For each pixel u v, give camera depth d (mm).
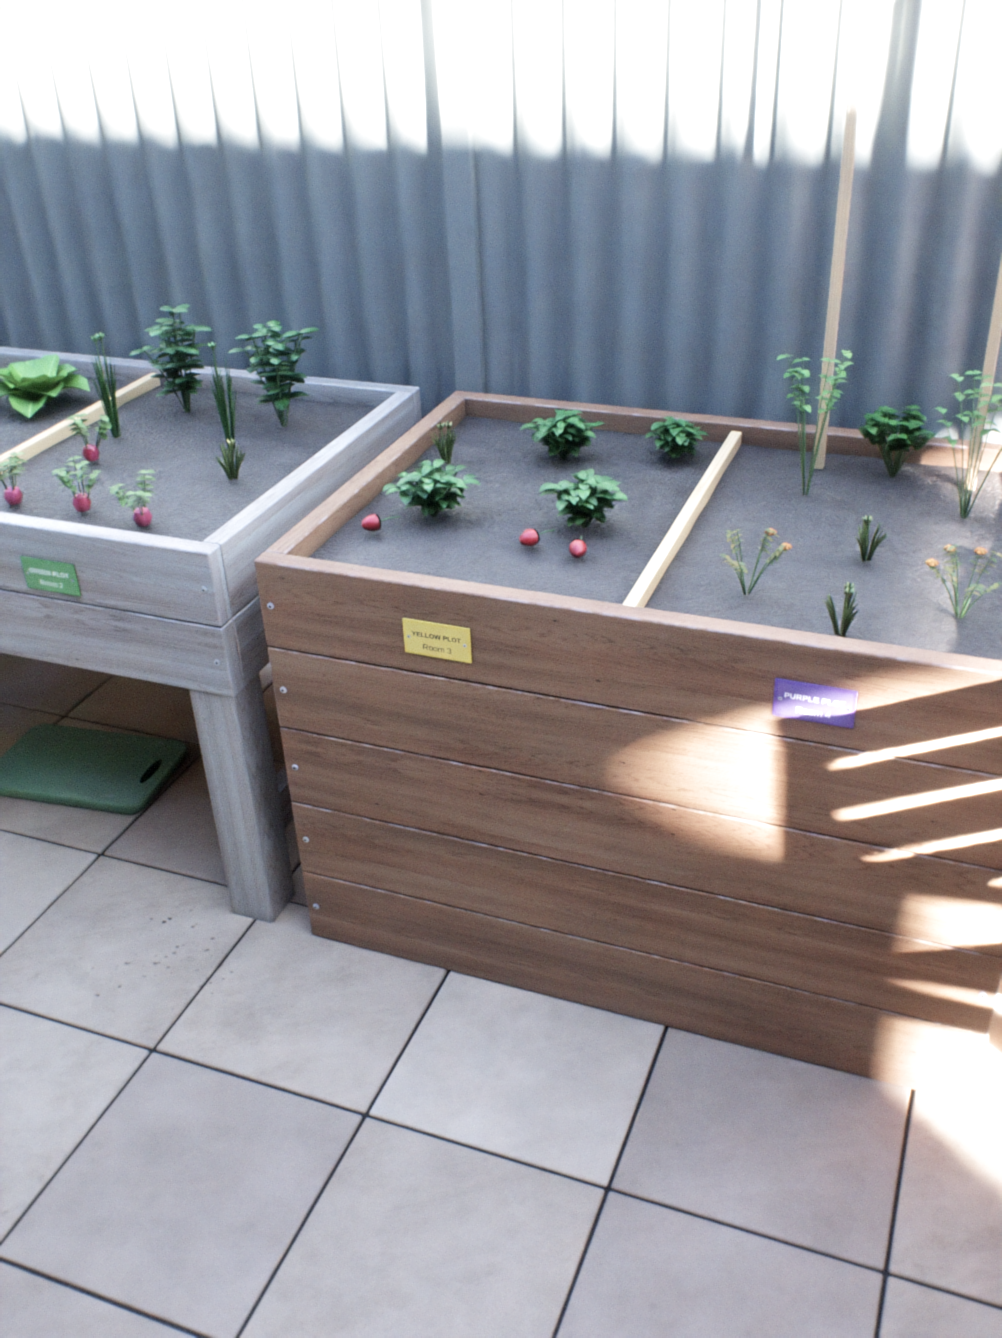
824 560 1992
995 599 1866
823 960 1966
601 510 2076
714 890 1975
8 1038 2197
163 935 2400
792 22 2092
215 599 2049
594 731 1905
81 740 2917
